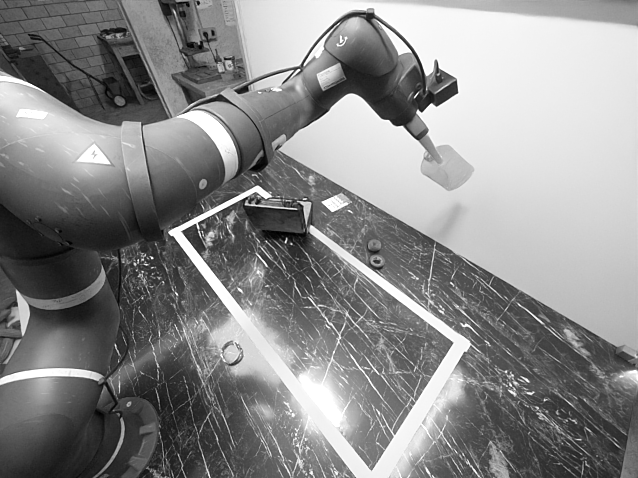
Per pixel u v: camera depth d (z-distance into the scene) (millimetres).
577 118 539
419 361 714
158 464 574
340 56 381
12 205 180
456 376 686
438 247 994
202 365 718
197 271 939
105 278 450
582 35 472
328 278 907
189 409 646
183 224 1109
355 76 404
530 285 824
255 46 1173
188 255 991
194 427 621
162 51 1945
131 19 1732
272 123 349
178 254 995
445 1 593
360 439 599
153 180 211
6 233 282
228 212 1157
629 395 644
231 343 758
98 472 495
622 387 656
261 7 1017
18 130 179
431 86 472
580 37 475
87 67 3813
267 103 350
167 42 1939
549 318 790
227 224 1104
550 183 637
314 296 860
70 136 184
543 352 722
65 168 175
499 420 617
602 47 462
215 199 1223
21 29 3204
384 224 1086
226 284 898
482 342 746
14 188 173
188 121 259
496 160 700
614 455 565
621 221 575
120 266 502
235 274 926
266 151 345
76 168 177
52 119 192
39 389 350
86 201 180
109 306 469
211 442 600
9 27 3132
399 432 607
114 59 3911
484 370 694
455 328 776
